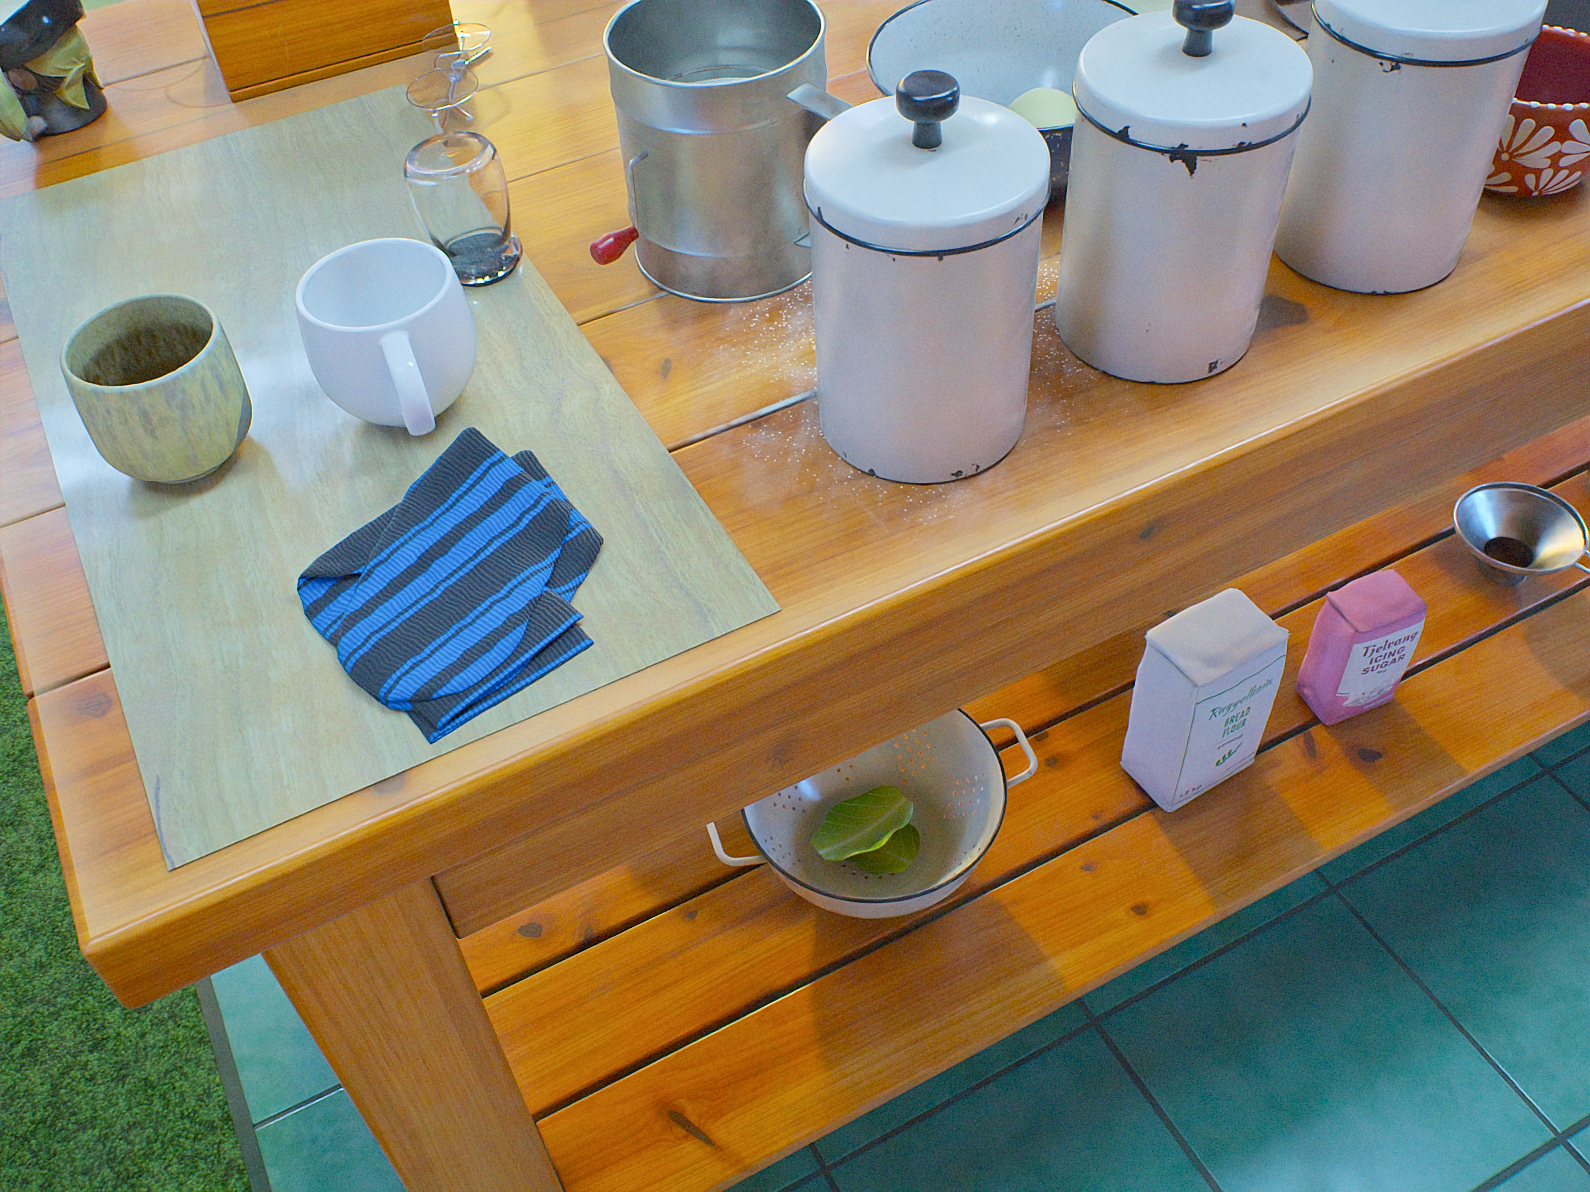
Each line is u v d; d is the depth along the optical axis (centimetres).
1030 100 95.3
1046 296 88.1
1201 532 92.9
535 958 136.9
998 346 72.3
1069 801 145.6
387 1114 89.4
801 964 135.2
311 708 69.5
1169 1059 149.8
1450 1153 142.1
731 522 76.6
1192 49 73.0
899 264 67.8
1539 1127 143.3
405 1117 90.6
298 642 72.3
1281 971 155.6
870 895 137.1
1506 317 84.6
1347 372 82.1
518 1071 129.6
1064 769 148.2
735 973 134.9
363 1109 87.9
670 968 135.6
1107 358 82.1
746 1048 130.0
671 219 85.9
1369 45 76.8
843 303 71.3
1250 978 155.3
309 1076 153.2
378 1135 90.6
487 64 110.5
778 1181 143.5
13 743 184.1
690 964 135.7
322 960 76.7
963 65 100.0
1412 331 84.2
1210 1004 153.6
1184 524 80.4
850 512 76.6
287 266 93.9
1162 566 93.3
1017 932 136.3
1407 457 99.1
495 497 75.9
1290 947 157.4
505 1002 134.1
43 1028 157.7
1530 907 159.2
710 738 72.5
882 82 95.1
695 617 72.1
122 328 79.7
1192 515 80.2
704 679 69.7
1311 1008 152.7
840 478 78.4
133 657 72.2
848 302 71.0
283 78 108.9
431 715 68.0
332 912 67.4
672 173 83.5
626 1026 131.9
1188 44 73.0
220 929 64.5
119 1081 153.2
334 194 99.3
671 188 84.3
